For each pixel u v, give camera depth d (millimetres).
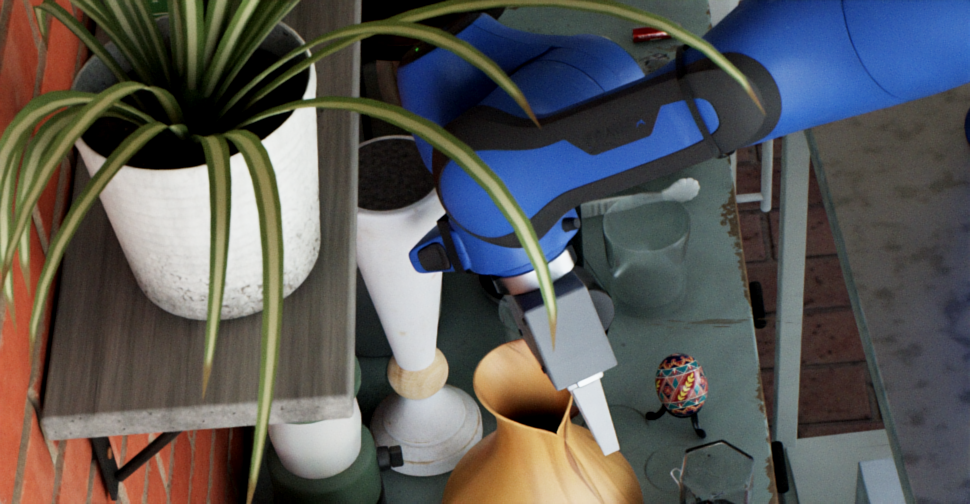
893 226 2044
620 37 2268
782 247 2434
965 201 2044
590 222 2108
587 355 1608
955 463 1859
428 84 1558
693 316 2004
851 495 2623
